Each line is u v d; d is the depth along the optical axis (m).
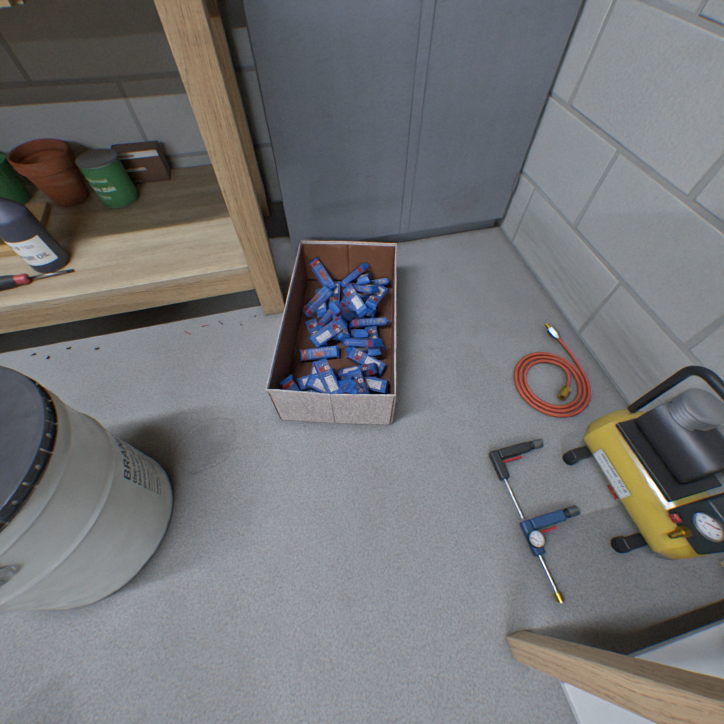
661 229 0.799
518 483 0.857
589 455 0.855
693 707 0.303
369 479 0.860
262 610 0.712
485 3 0.807
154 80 1.071
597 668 0.423
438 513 0.818
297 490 0.843
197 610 0.711
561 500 0.836
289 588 0.734
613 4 0.809
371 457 0.890
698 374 0.604
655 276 0.833
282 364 0.931
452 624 0.703
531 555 0.772
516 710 0.637
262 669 0.663
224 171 0.753
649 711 0.355
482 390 0.998
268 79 0.815
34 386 0.529
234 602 0.719
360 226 1.207
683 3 0.681
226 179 0.767
